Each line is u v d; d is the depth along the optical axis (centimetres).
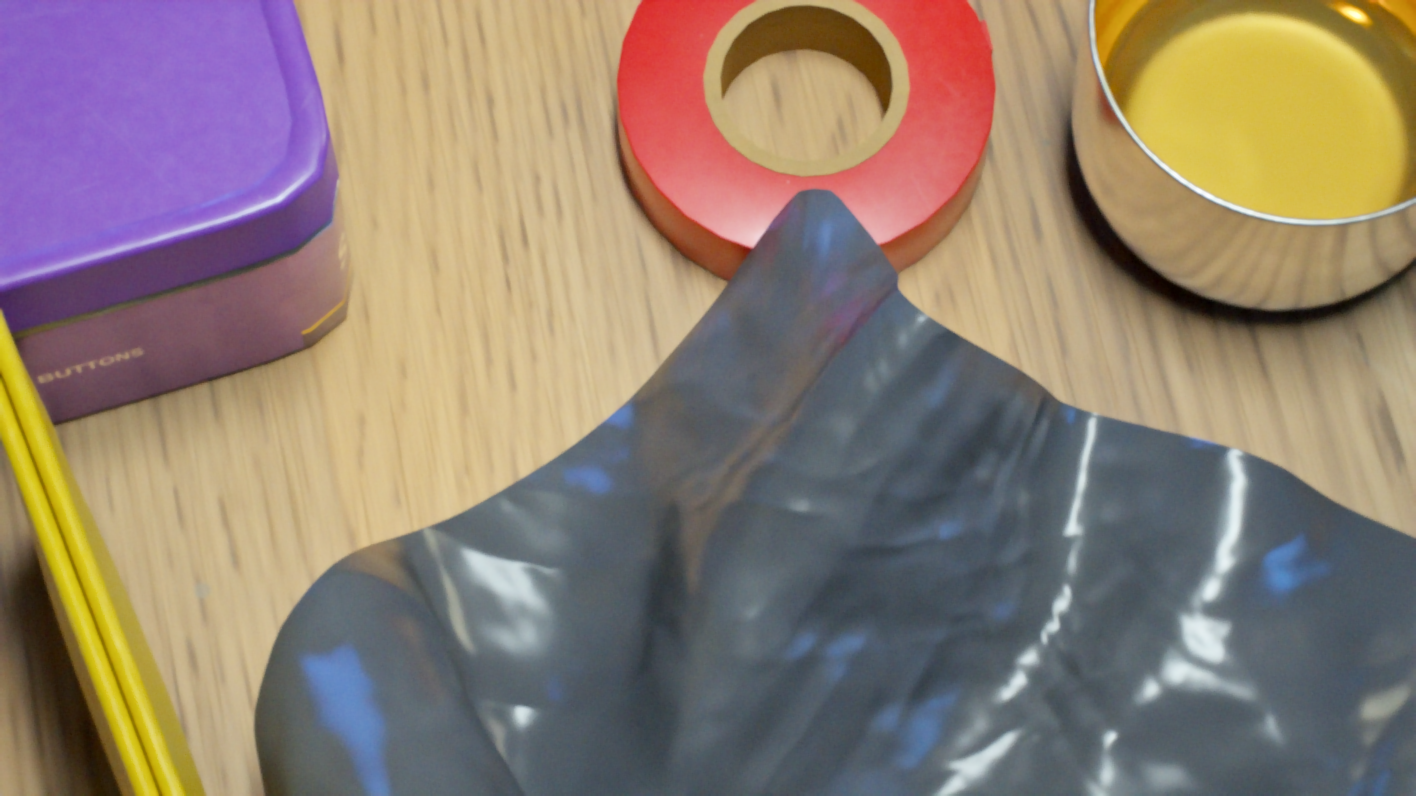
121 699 54.6
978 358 63.8
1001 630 66.7
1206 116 71.1
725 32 69.9
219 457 68.4
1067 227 70.5
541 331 69.5
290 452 68.5
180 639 67.1
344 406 68.8
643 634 65.8
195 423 68.7
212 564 67.6
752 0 70.2
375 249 70.1
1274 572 66.0
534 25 71.9
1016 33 72.0
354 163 70.7
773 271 67.0
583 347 69.4
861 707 65.0
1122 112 71.0
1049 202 70.6
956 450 64.1
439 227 70.2
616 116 71.2
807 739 64.4
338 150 70.8
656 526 66.8
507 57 71.6
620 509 67.6
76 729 66.4
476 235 70.2
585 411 68.9
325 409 68.8
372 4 72.0
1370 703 66.3
